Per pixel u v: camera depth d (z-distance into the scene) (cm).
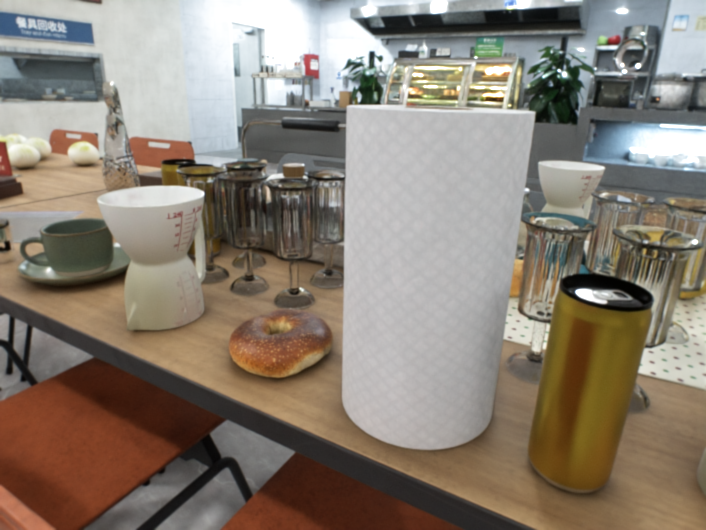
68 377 91.0
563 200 75.8
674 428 35.9
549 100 504.2
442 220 27.6
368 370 32.9
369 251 30.3
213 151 781.6
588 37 742.1
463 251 28.4
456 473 31.2
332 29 957.5
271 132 653.5
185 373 41.4
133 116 643.9
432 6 738.8
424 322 29.9
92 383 89.8
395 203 28.1
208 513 114.6
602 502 29.1
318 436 34.4
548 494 29.7
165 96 682.1
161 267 47.7
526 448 33.6
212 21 729.9
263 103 698.0
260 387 39.8
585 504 29.0
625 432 35.4
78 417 80.6
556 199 76.5
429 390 31.5
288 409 37.1
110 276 59.8
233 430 143.1
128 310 48.8
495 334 32.2
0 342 115.0
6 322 203.7
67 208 96.1
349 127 30.2
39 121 541.2
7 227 65.4
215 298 56.5
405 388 31.7
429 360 30.7
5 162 125.3
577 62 759.3
